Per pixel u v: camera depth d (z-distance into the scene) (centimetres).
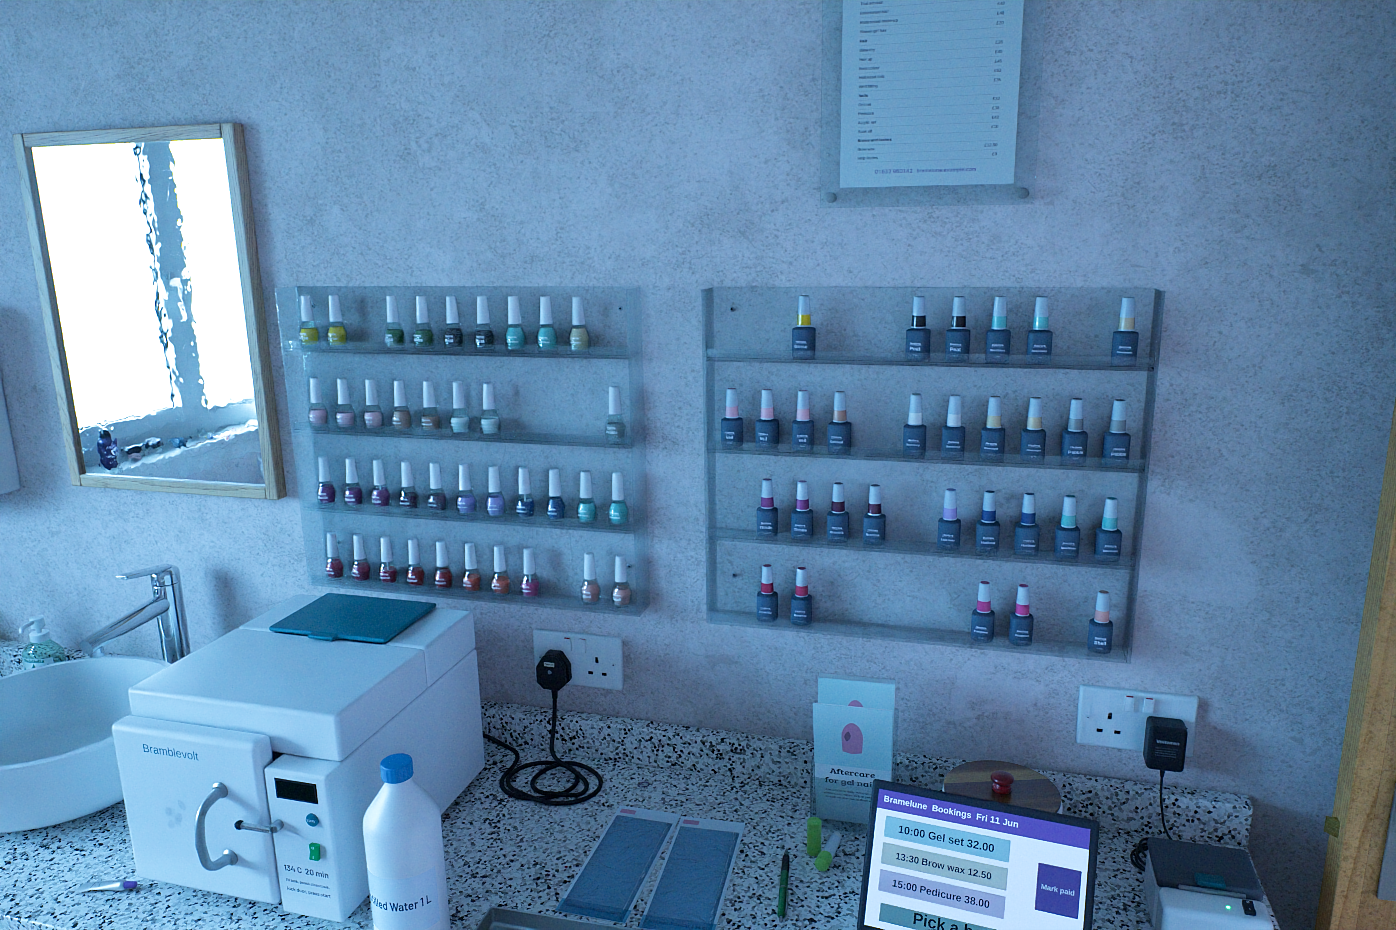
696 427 142.0
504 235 143.2
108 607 181.0
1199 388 122.9
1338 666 126.0
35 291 168.7
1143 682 133.2
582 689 157.5
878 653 142.5
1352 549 122.4
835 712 128.7
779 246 132.9
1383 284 115.0
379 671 126.5
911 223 127.6
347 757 118.0
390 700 125.7
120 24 152.3
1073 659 135.0
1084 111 119.2
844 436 132.5
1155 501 127.4
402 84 142.1
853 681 133.0
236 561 170.5
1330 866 116.7
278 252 154.0
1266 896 122.1
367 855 110.9
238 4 146.1
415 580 156.6
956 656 139.4
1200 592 128.5
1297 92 112.9
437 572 155.7
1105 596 128.8
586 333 140.5
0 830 134.3
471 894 125.1
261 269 155.6
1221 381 122.0
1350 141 112.6
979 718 140.6
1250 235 117.5
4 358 174.0
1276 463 122.5
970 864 113.2
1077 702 136.2
